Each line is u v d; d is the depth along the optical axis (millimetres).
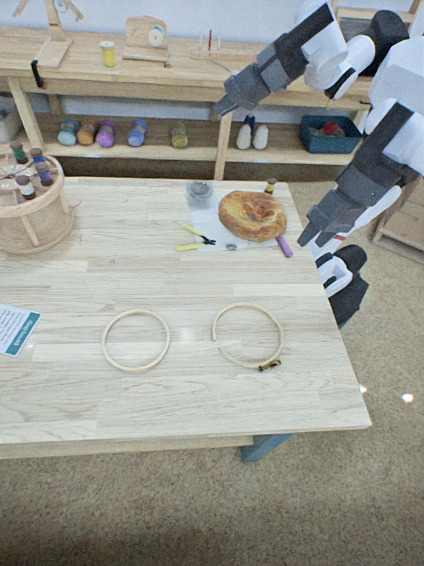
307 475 1330
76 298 786
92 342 719
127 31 1934
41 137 2128
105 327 744
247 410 653
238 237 955
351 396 686
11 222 905
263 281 861
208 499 1256
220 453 1358
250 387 682
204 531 1195
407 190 2065
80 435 603
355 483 1325
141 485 1269
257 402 664
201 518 1218
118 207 999
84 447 1111
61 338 720
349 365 729
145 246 907
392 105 496
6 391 642
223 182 1116
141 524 1195
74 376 670
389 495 1307
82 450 1105
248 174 2610
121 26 2152
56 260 854
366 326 1798
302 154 2412
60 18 2100
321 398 678
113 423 620
